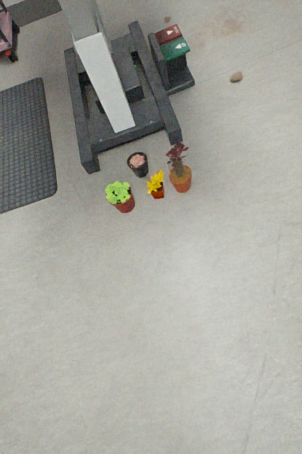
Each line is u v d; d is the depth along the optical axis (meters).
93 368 0.787
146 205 1.019
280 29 1.301
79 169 1.196
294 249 0.814
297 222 0.851
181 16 1.558
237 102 1.158
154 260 0.902
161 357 0.757
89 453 0.699
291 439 0.626
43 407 0.773
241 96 1.168
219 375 0.707
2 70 1.741
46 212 1.119
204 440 0.657
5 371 0.845
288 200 0.893
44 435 0.741
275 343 0.713
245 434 0.646
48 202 1.143
